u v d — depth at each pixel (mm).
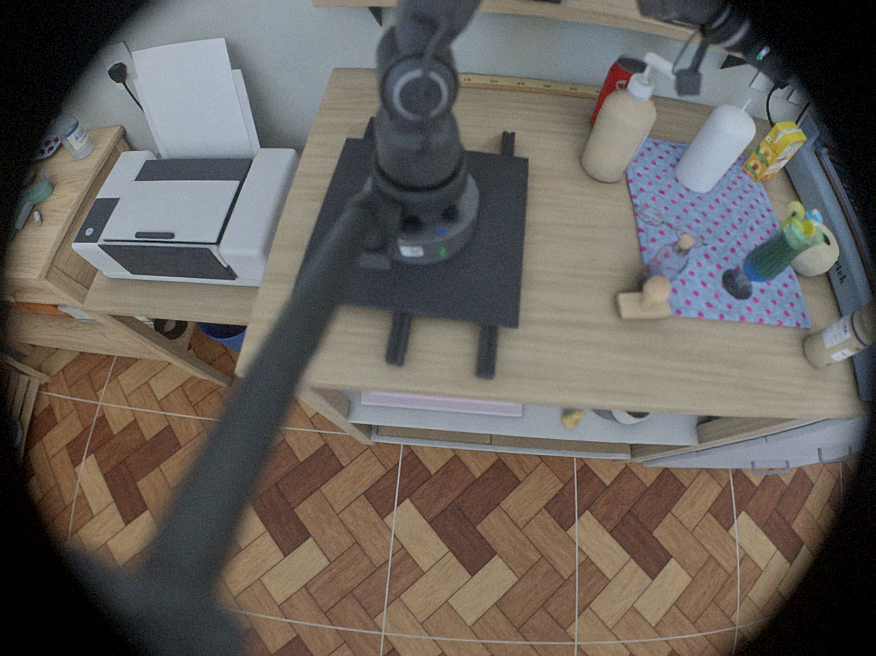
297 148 896
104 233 645
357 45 659
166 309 730
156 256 656
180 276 722
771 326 493
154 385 1334
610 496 1217
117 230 647
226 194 678
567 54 644
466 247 500
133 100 759
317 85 739
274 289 501
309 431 1286
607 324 489
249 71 709
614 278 517
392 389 461
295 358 164
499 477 1238
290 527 1165
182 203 671
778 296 508
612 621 1067
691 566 1126
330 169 586
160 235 632
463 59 673
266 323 482
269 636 1037
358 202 310
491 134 623
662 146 620
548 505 1206
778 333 489
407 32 272
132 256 660
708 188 571
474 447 1149
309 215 550
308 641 1037
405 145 357
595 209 564
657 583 1109
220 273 701
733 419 724
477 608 1086
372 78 681
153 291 746
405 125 345
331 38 647
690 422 847
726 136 483
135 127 832
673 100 682
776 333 489
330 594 1093
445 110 335
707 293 506
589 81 687
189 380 1345
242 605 1068
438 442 1154
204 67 633
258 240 647
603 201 571
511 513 1195
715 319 495
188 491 107
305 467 1239
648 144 620
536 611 1082
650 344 479
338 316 487
